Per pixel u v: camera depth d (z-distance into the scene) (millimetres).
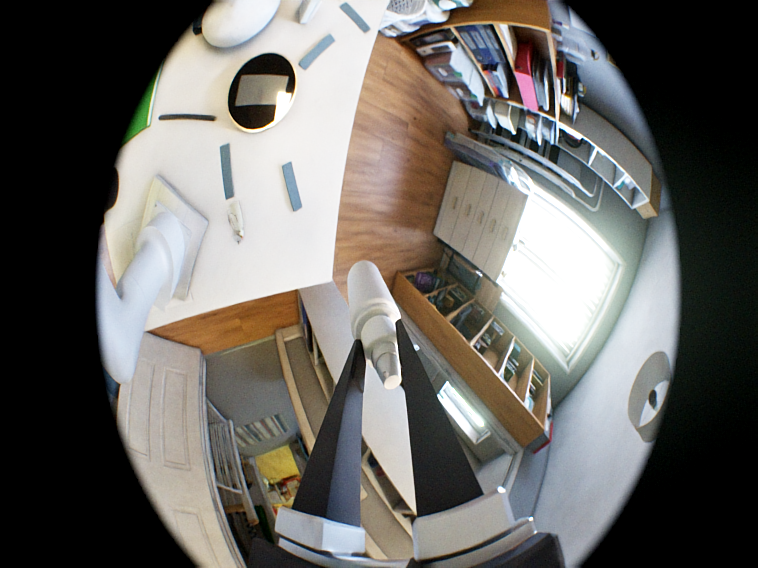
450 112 1235
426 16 320
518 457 867
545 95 423
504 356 1464
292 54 149
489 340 1677
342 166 373
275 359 1382
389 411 706
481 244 1532
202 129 112
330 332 940
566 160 773
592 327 917
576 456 445
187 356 611
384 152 1135
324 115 277
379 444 585
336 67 220
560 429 886
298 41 134
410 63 780
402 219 1607
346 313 1087
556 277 1303
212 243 237
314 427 865
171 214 120
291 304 1264
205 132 121
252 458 1773
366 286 147
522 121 957
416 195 1560
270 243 348
